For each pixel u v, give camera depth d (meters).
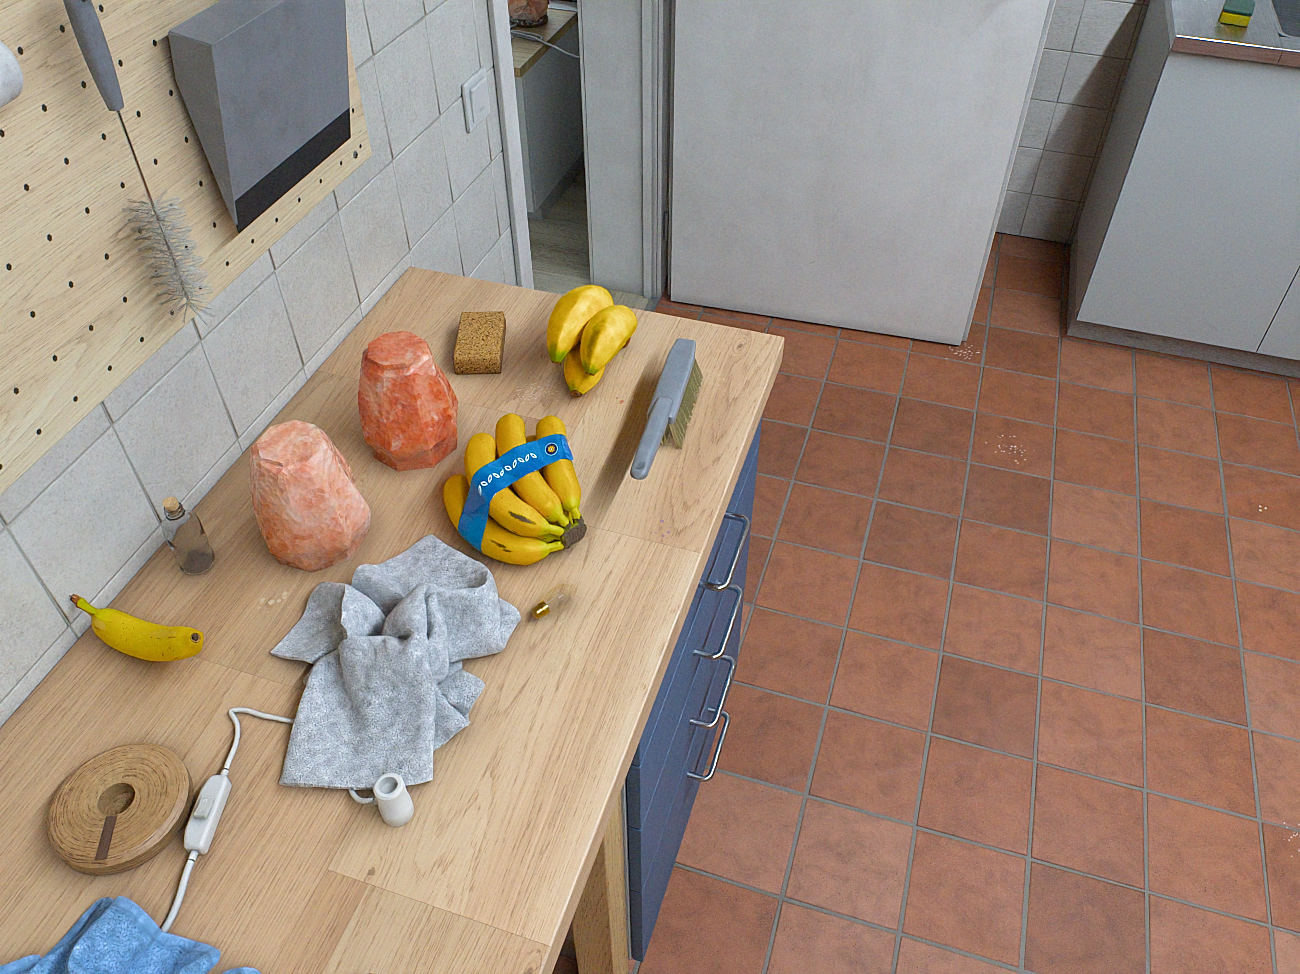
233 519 1.198
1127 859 1.827
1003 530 2.408
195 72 0.985
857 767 1.962
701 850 1.841
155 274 1.014
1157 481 2.527
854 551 2.360
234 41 0.990
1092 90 2.980
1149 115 2.432
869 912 1.760
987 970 1.689
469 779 0.958
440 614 1.026
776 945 1.720
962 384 2.800
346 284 1.432
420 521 1.196
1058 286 3.144
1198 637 2.184
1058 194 3.221
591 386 1.347
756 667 2.128
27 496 0.971
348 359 1.418
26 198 0.875
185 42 0.965
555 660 1.055
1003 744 1.997
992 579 2.300
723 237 2.871
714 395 1.363
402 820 0.918
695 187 2.786
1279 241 2.533
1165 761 1.970
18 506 0.963
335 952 0.843
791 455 2.592
